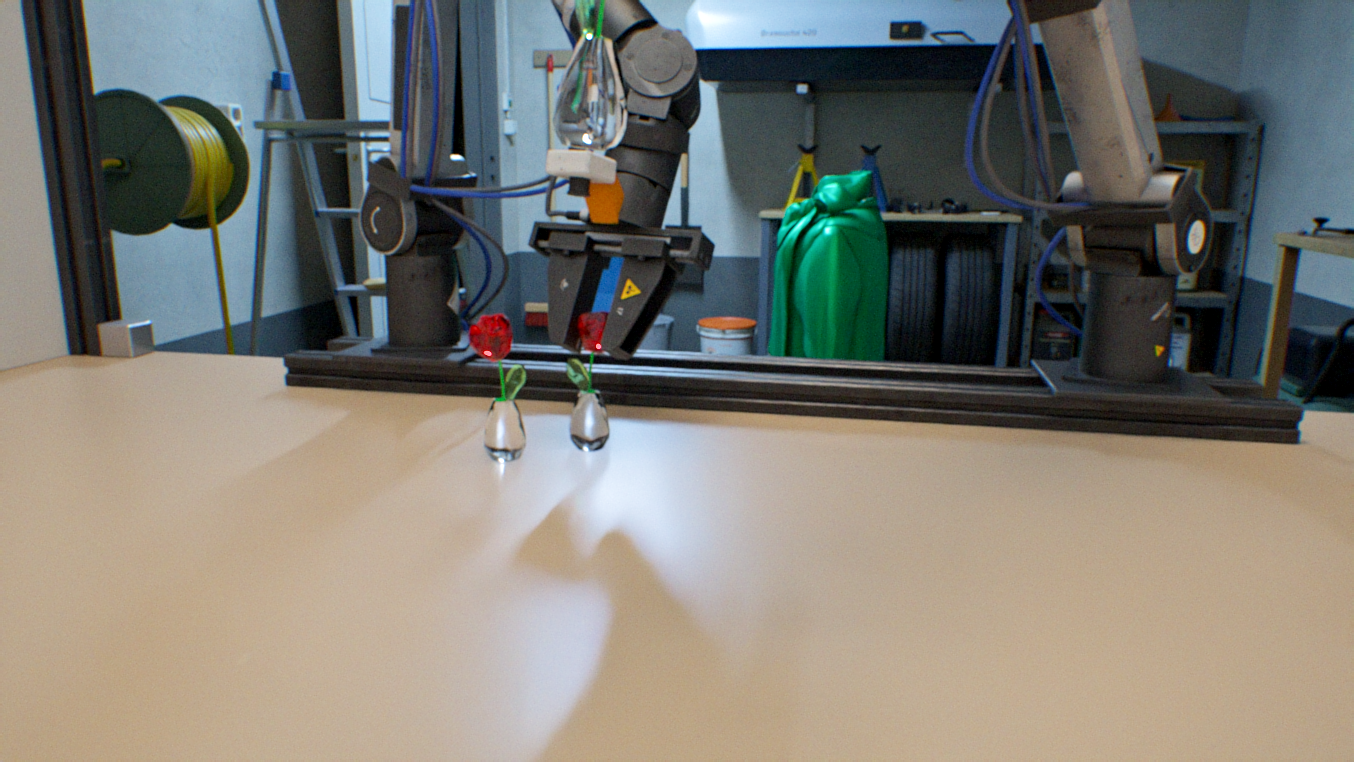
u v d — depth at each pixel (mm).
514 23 4780
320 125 2208
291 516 586
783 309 2465
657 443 744
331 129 2225
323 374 918
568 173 651
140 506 601
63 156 1008
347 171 3286
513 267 4953
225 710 379
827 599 479
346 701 386
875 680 404
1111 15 664
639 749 356
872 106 4557
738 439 756
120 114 2017
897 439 759
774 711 381
